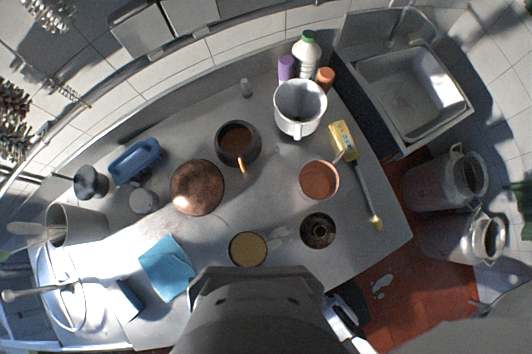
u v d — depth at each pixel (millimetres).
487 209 906
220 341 56
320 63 684
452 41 723
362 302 1073
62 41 209
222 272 169
